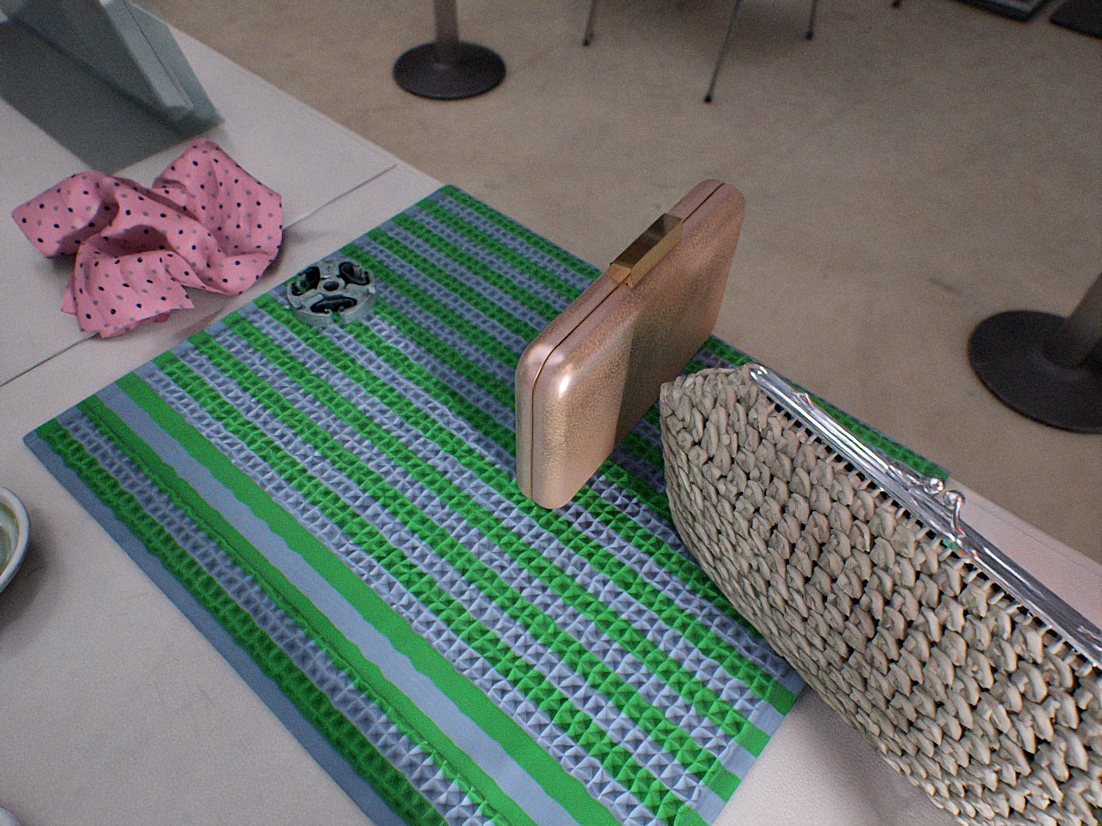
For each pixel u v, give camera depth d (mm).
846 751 384
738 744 383
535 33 2424
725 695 398
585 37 2362
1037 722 287
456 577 436
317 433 497
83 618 420
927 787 350
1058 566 452
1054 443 1449
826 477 329
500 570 439
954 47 2423
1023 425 1475
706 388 365
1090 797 281
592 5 2306
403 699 393
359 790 366
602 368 396
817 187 1943
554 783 370
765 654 412
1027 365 1530
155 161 685
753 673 405
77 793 365
